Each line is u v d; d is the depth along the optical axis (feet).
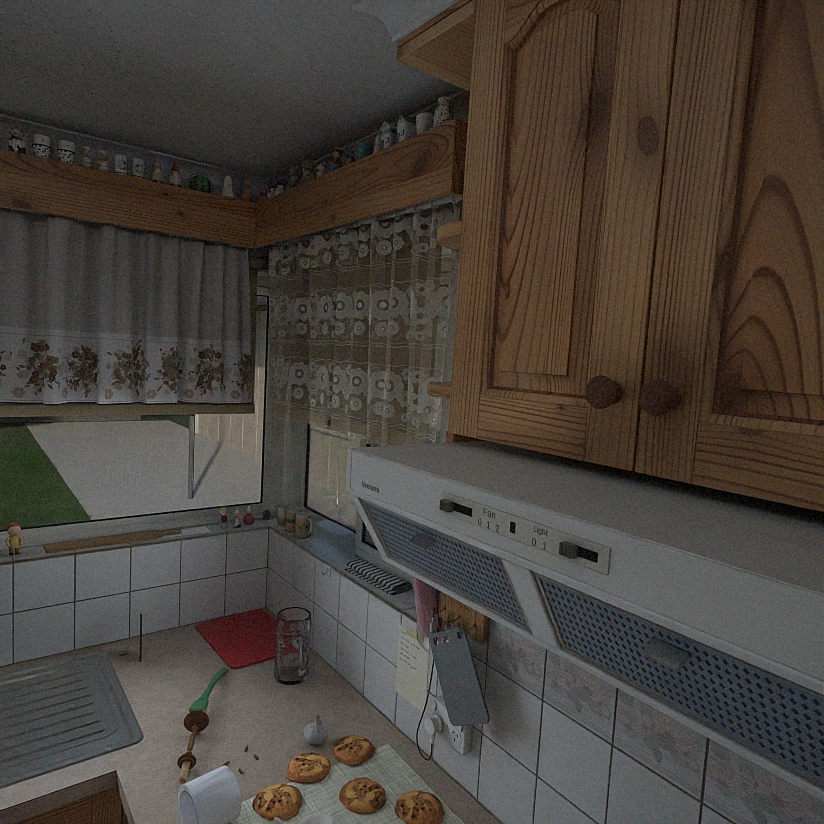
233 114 4.756
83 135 5.436
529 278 2.444
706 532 1.521
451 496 1.981
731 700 1.384
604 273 2.158
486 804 4.212
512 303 2.521
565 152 2.293
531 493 1.853
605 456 2.163
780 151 1.696
